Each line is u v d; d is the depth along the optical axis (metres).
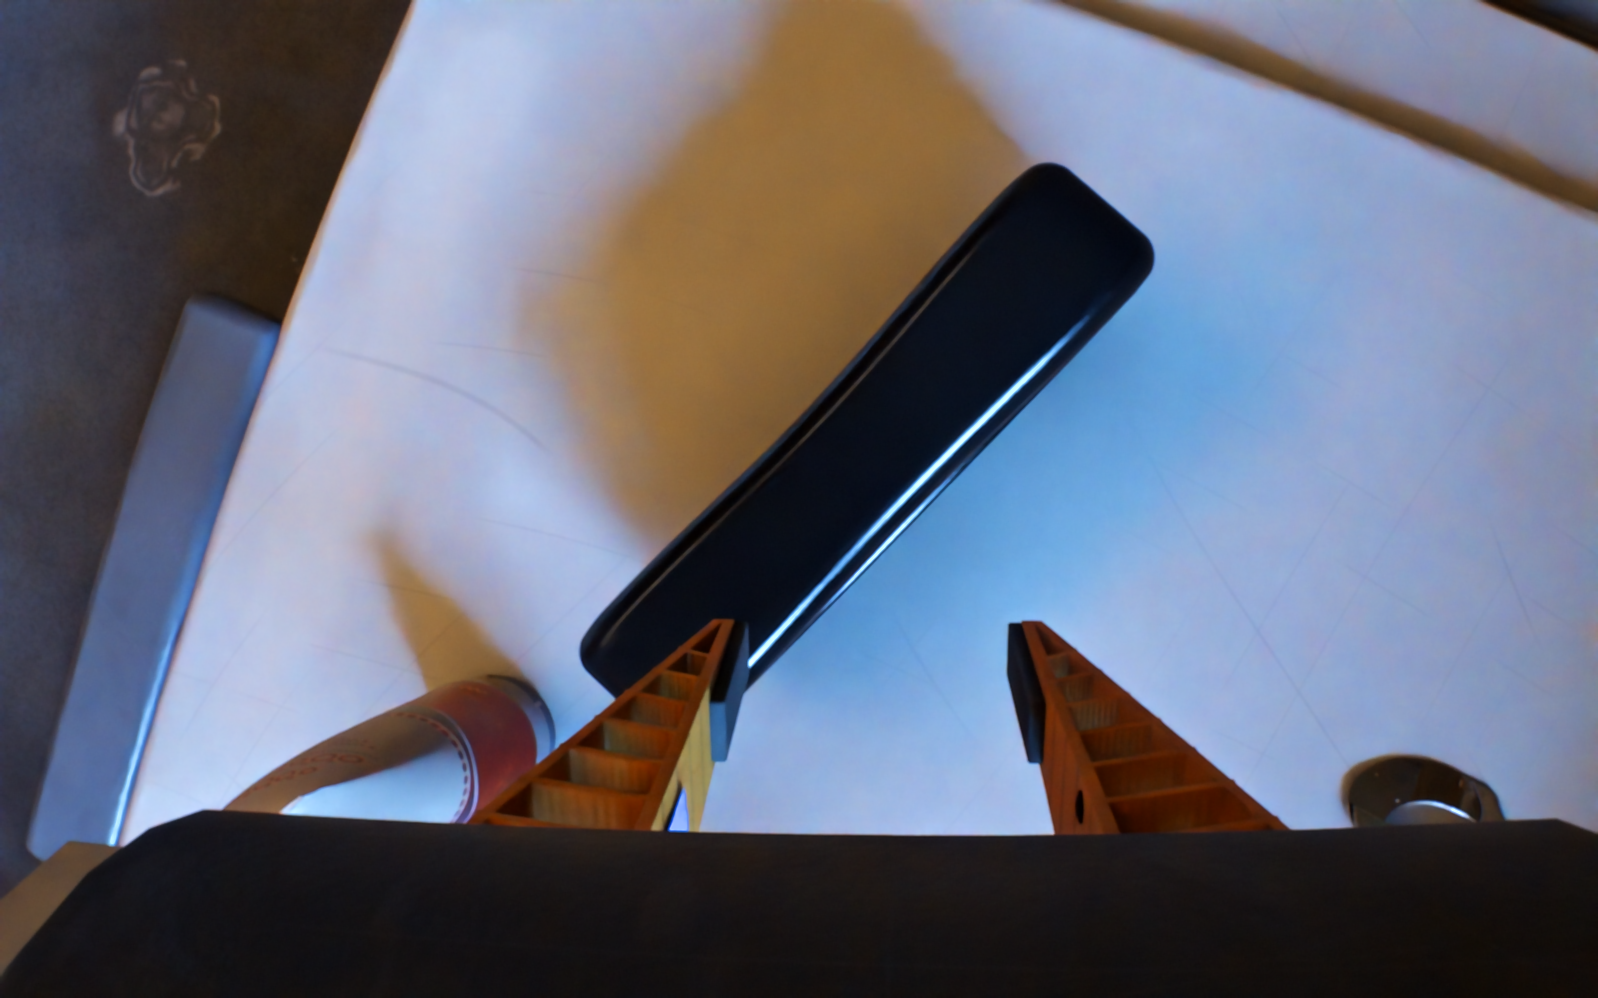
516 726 0.369
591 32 0.391
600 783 0.147
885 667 0.384
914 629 0.382
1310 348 0.360
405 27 0.403
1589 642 0.349
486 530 0.402
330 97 1.407
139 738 0.427
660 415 0.392
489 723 0.354
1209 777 0.137
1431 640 0.357
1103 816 0.127
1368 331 0.357
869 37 0.377
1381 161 0.354
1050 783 0.162
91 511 1.478
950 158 0.375
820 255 0.382
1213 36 0.382
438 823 0.050
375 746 0.296
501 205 0.398
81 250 1.470
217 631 0.420
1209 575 0.367
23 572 1.500
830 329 0.383
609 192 0.392
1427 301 0.354
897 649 0.383
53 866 0.080
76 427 1.478
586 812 0.136
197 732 0.423
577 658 0.399
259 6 1.419
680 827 0.142
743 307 0.387
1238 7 0.380
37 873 0.079
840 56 0.379
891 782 0.385
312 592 0.413
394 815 0.292
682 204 0.389
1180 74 0.363
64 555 1.488
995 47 0.372
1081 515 0.373
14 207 1.486
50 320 1.480
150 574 0.422
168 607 0.421
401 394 0.406
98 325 1.468
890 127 0.378
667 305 0.390
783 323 0.385
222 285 1.437
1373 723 0.361
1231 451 0.365
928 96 0.375
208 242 1.439
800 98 0.382
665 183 0.389
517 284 0.398
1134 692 0.372
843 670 0.386
